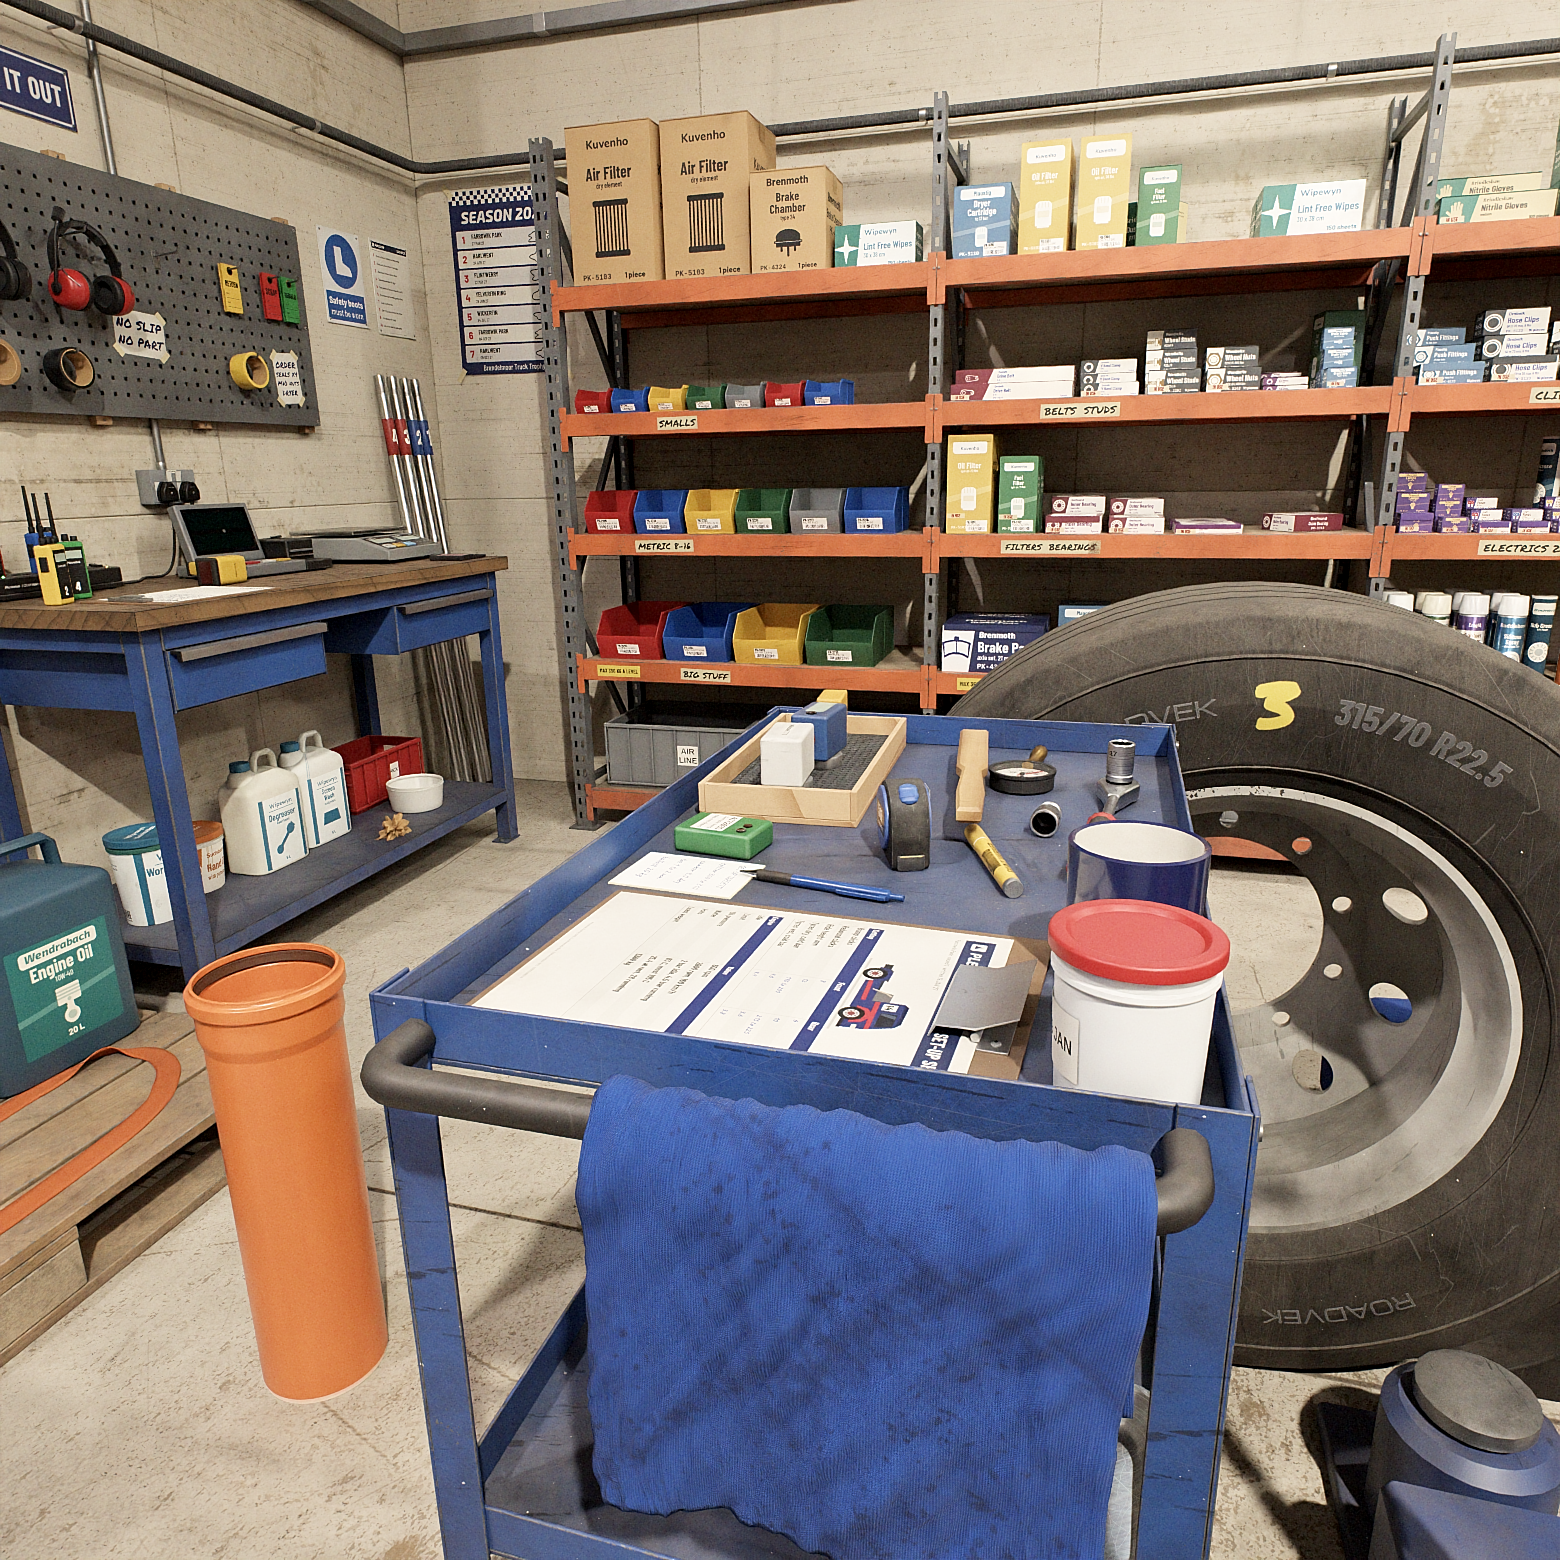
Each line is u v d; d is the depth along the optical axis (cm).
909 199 334.7
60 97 252.2
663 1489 53.8
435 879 325.1
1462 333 281.1
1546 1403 138.3
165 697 222.6
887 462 357.6
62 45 252.4
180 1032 208.1
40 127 248.6
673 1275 50.1
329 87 336.5
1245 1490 127.3
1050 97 308.8
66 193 250.6
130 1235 170.5
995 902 80.8
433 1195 62.9
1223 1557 119.5
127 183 265.6
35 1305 152.4
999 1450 48.2
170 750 224.6
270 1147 130.9
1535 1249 126.4
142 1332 153.9
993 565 356.7
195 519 278.7
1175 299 321.4
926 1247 45.5
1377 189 300.3
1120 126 313.7
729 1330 50.0
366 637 297.0
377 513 370.5
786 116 338.6
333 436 347.5
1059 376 301.6
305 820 296.6
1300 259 267.5
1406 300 264.2
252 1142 130.6
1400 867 126.9
